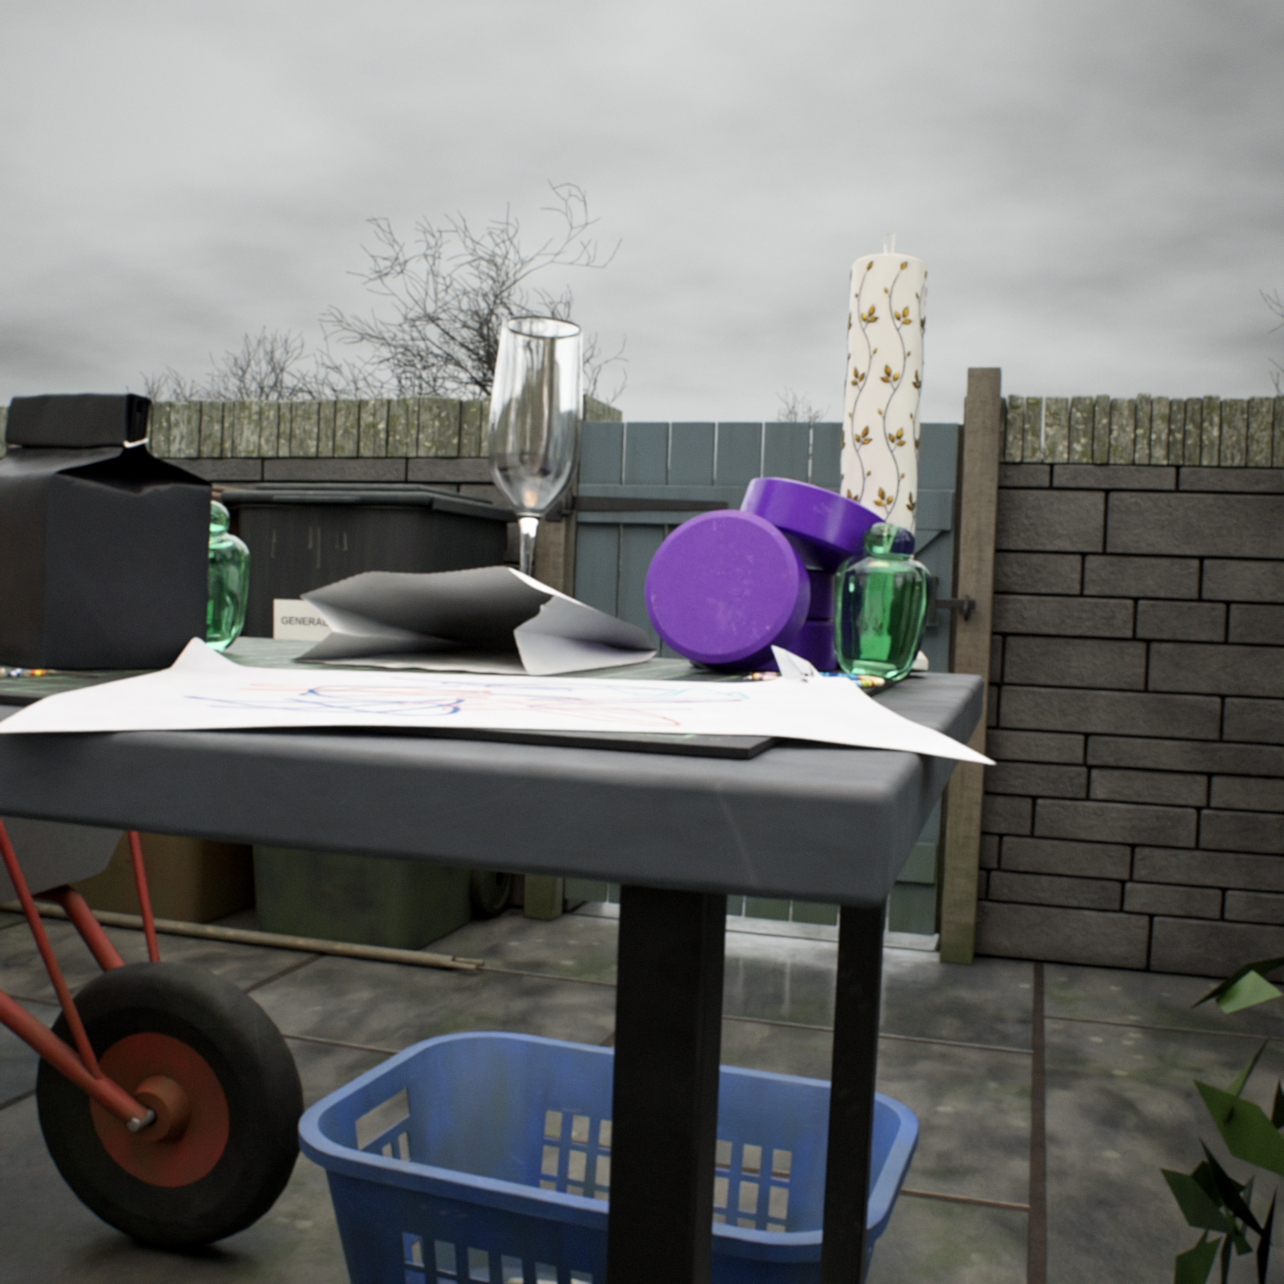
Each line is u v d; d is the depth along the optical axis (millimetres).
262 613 2834
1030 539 2949
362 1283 1245
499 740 355
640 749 345
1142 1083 2196
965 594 2900
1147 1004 2654
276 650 733
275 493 2784
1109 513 2898
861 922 781
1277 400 2798
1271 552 2806
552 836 315
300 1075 2104
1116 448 2895
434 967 2755
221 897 3069
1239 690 2836
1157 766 2884
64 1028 1515
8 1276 1425
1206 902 2865
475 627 776
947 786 2977
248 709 380
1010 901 3010
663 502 3097
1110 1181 1804
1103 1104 2097
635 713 417
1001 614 2970
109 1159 1523
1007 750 2974
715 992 360
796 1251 1066
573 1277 1487
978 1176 1816
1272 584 2809
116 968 1531
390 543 2736
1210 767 2853
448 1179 1161
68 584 511
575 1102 1513
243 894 3158
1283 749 2810
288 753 334
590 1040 2340
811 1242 1068
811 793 298
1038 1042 2407
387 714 383
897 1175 1202
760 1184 1434
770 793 300
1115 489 2920
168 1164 1511
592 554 3173
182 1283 1441
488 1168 1525
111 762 349
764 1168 1435
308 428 3441
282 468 3471
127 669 535
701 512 3076
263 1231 1576
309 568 2794
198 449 3540
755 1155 1869
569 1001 2563
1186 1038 2438
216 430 3519
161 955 2742
